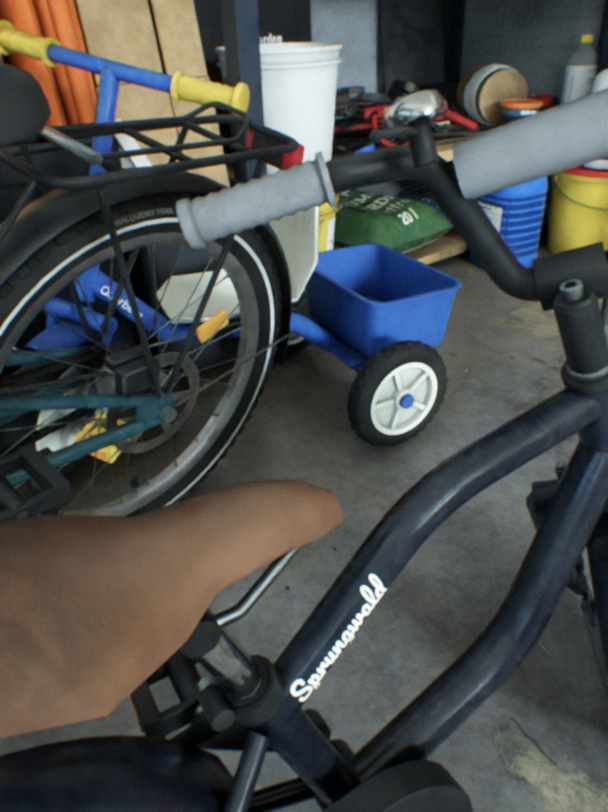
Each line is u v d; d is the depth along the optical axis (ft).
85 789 1.092
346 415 3.979
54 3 3.133
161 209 2.237
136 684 0.873
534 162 1.353
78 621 0.854
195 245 1.452
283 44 5.123
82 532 1.001
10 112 1.596
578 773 2.110
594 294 1.310
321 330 3.889
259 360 3.169
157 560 0.977
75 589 0.892
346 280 4.387
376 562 1.266
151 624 0.916
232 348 3.626
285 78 4.482
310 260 3.338
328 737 1.707
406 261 4.123
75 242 2.046
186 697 1.605
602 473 1.512
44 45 2.810
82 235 2.055
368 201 6.122
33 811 1.036
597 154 1.325
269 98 4.559
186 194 2.317
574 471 1.545
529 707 2.304
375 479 3.435
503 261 1.458
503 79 6.211
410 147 1.352
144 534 1.011
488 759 2.150
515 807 2.020
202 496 1.111
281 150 2.335
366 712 2.306
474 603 2.709
